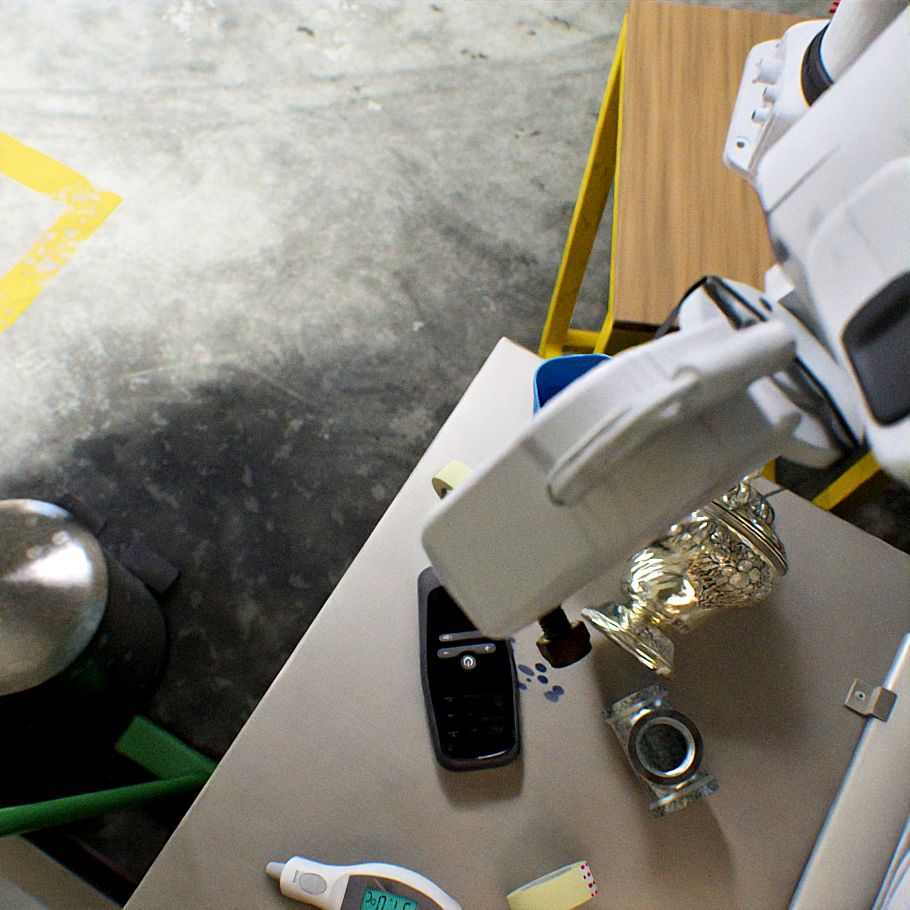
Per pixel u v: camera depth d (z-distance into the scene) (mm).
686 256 903
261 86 1988
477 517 231
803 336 296
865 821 661
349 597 717
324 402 1737
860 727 696
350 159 1931
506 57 2040
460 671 679
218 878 645
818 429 266
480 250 1865
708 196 928
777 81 910
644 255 901
